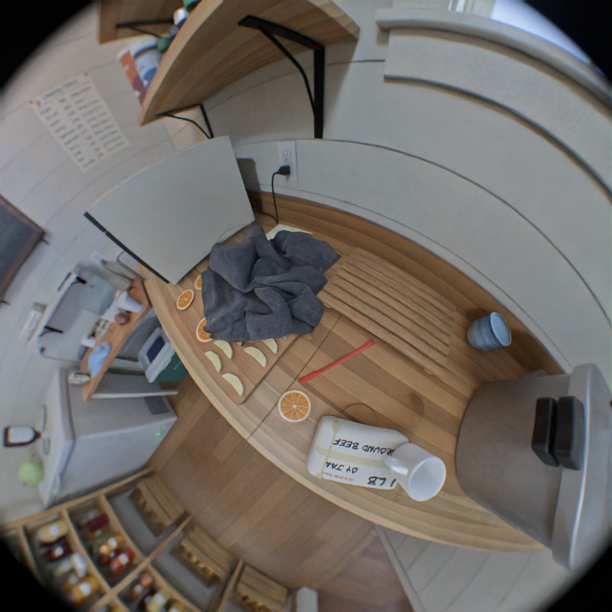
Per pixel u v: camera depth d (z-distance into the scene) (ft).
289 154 0.886
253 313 0.853
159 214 0.704
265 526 1.706
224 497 2.022
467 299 0.890
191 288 1.094
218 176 0.880
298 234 1.089
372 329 0.879
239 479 2.301
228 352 0.821
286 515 1.890
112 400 1.564
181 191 0.734
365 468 0.473
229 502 1.967
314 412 0.739
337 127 0.577
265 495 2.140
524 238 0.358
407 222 0.873
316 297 1.007
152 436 2.092
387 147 0.548
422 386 0.758
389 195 0.800
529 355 0.615
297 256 1.119
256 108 0.603
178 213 0.822
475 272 0.741
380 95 0.316
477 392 0.653
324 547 1.396
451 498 0.379
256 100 0.540
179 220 0.862
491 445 0.343
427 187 0.601
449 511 0.333
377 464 0.476
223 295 0.996
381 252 1.200
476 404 0.586
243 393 0.732
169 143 1.186
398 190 0.734
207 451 2.569
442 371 0.729
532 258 0.369
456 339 0.875
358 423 0.654
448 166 0.434
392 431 0.598
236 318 0.820
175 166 0.582
